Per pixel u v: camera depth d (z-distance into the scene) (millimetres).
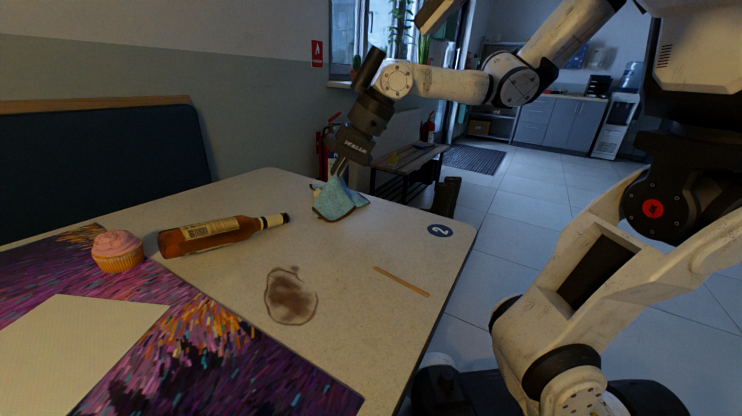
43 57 738
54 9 733
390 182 2934
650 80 416
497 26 4939
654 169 437
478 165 3778
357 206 702
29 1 696
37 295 393
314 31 1522
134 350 329
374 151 2250
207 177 1140
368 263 511
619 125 4283
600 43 4368
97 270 445
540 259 1860
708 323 1438
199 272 460
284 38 1368
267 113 1394
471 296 1503
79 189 817
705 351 1280
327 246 551
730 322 1455
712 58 340
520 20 4756
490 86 610
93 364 309
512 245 1995
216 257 498
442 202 2004
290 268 484
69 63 780
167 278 439
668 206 423
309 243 556
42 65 740
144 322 362
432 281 478
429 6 121
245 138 1322
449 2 116
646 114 453
